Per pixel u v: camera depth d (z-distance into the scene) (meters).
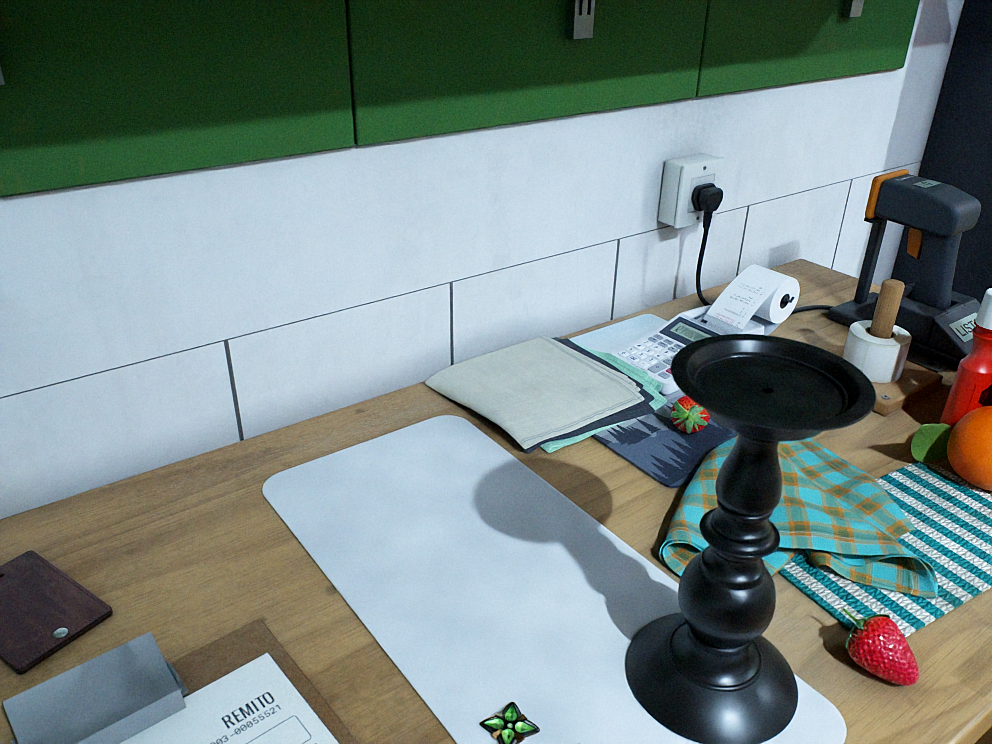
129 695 0.510
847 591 0.626
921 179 0.981
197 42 0.638
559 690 0.542
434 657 0.564
